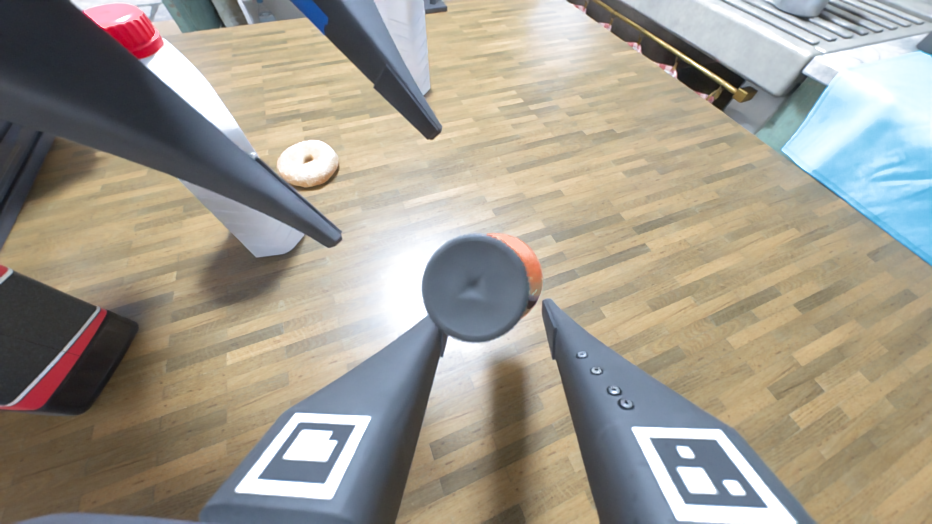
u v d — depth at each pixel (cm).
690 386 31.7
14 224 39.6
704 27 68.3
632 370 8.6
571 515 25.7
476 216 43.0
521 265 6.7
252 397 29.7
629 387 7.9
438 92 59.4
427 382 10.0
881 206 50.8
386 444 6.6
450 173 47.4
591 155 50.9
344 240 40.0
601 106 58.8
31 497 24.9
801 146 57.8
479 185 46.2
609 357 9.3
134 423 28.1
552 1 86.7
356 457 6.1
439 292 6.9
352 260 38.4
